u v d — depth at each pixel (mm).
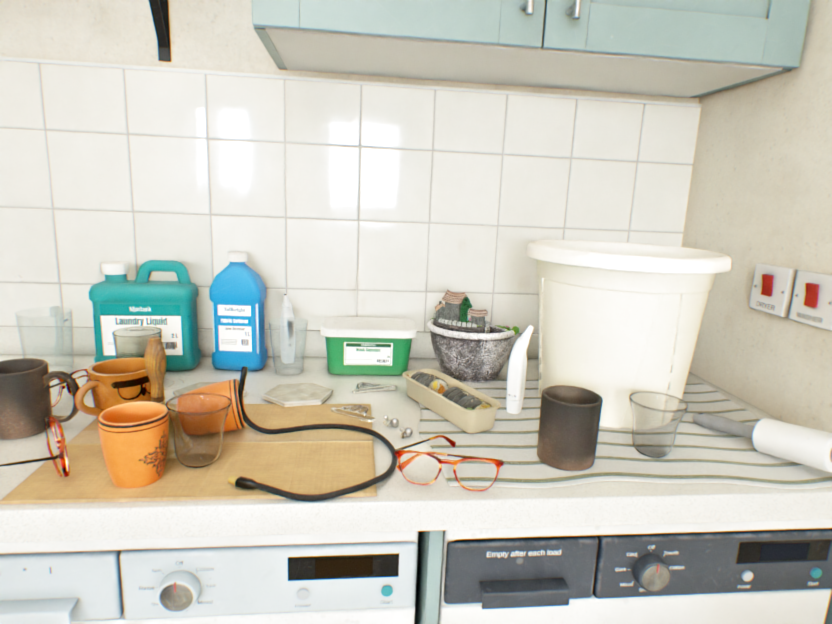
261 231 1175
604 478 738
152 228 1150
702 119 1218
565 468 751
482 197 1212
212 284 1075
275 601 730
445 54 948
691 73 1005
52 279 1149
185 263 1172
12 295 1147
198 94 1104
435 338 1099
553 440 751
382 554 732
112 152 1110
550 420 751
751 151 1065
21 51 1065
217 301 1079
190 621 727
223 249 1175
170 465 717
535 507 685
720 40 912
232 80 1106
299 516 652
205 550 707
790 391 960
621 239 1268
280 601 731
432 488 696
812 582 823
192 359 1095
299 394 969
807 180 931
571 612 791
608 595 787
